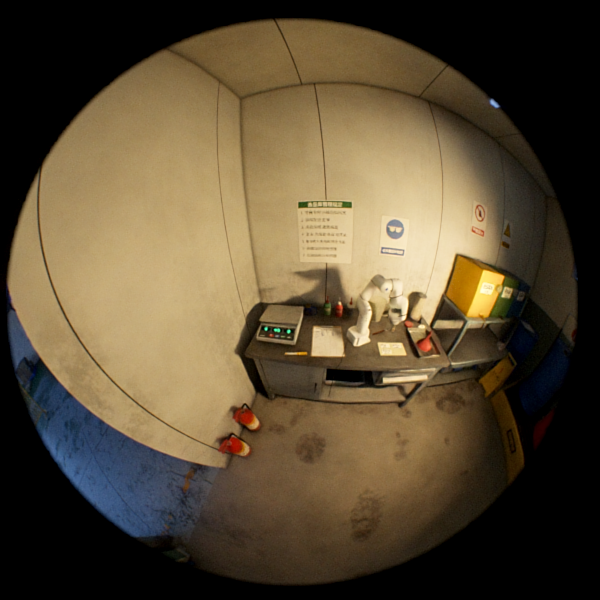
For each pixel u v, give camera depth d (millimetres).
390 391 1216
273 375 1181
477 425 563
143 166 280
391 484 540
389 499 415
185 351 669
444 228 825
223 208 863
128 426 266
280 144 809
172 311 596
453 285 944
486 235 653
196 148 486
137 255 394
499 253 642
